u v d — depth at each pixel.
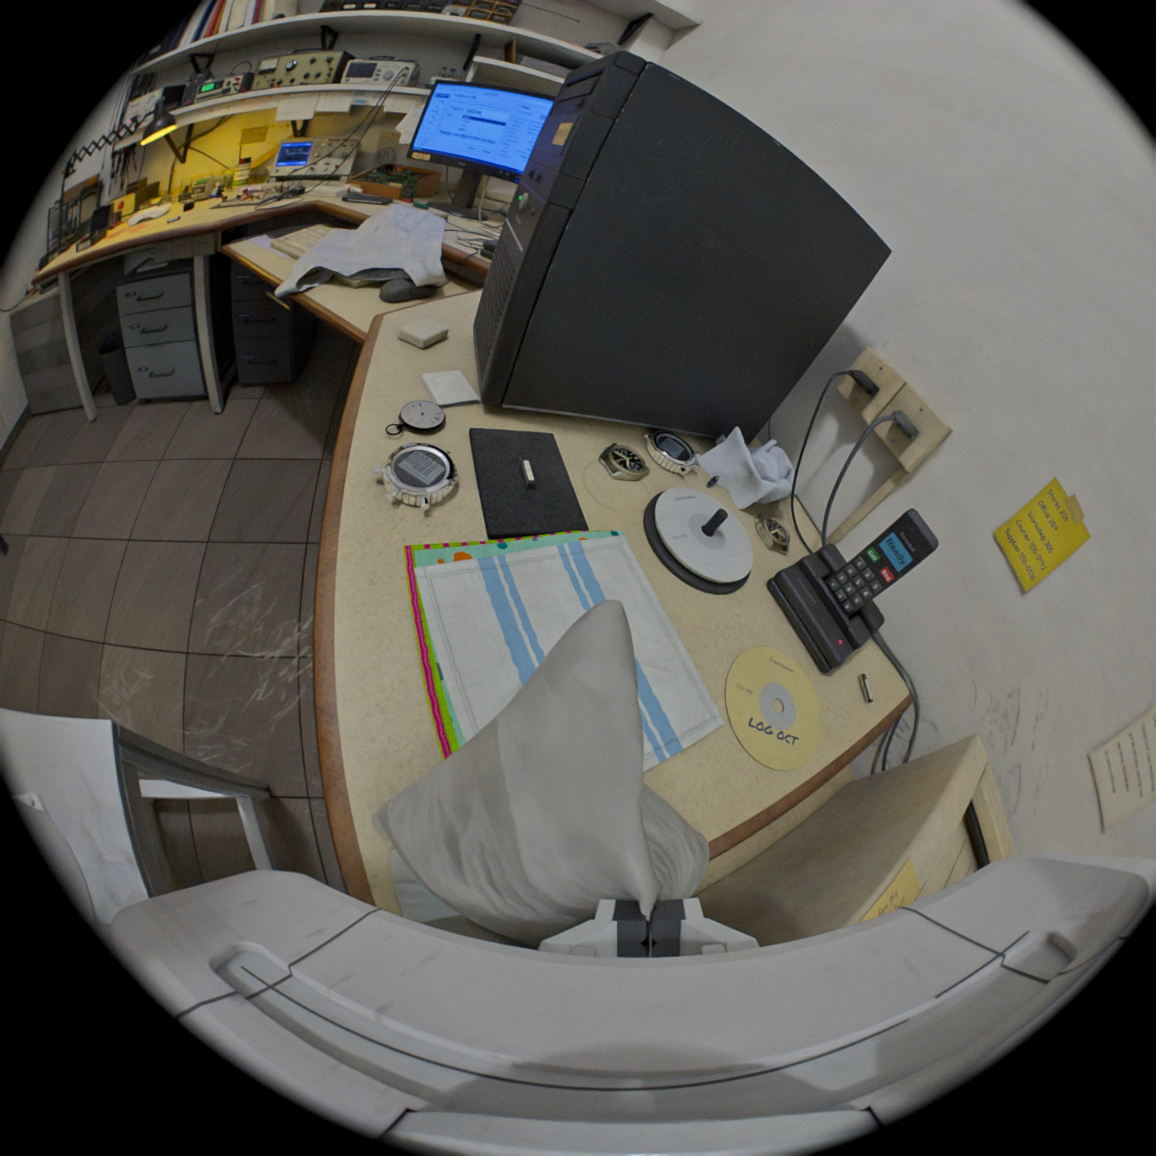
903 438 0.434
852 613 0.382
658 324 0.382
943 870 0.203
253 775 0.522
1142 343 0.125
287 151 0.680
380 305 0.633
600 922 0.074
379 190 0.901
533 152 0.311
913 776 0.318
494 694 0.235
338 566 0.242
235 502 0.870
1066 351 0.232
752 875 0.290
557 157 0.240
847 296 0.403
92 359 0.565
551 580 0.310
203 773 0.302
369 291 0.654
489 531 0.309
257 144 0.653
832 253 0.348
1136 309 0.117
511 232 0.342
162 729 0.431
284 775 0.566
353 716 0.189
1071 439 0.246
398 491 0.288
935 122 0.269
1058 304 0.225
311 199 0.743
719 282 0.357
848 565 0.375
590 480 0.409
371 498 0.287
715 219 0.298
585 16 0.701
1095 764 0.158
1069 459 0.251
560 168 0.232
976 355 0.348
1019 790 0.248
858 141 0.407
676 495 0.426
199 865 0.296
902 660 0.448
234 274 0.771
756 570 0.428
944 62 0.176
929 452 0.416
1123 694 0.153
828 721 0.330
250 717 0.597
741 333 0.418
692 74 0.730
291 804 0.534
